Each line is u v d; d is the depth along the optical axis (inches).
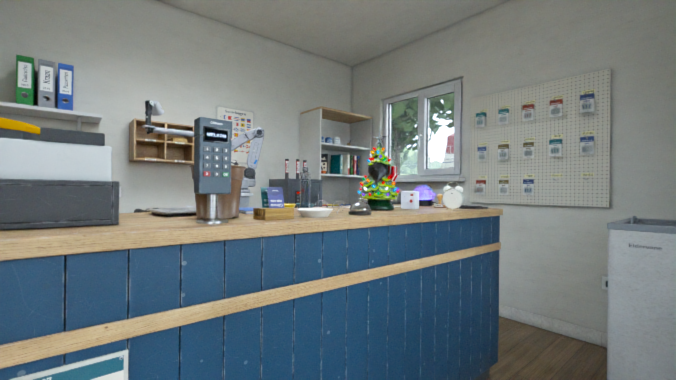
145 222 33.27
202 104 114.85
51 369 23.39
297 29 123.25
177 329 28.90
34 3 86.96
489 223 66.51
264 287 34.30
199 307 29.78
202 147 32.37
